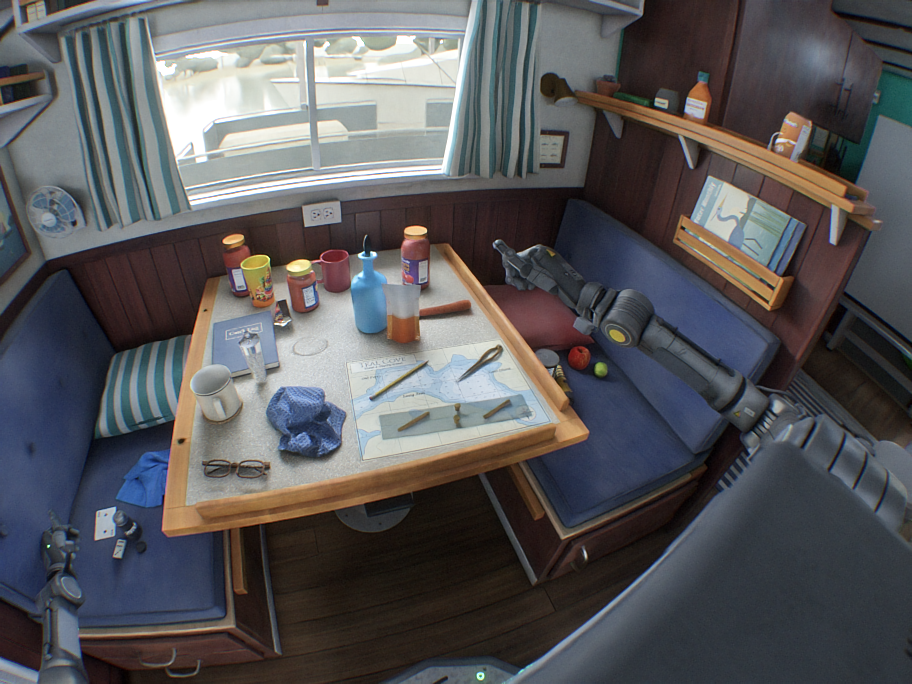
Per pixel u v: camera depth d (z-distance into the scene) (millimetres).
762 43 804
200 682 831
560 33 1113
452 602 1144
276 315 1021
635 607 101
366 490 670
